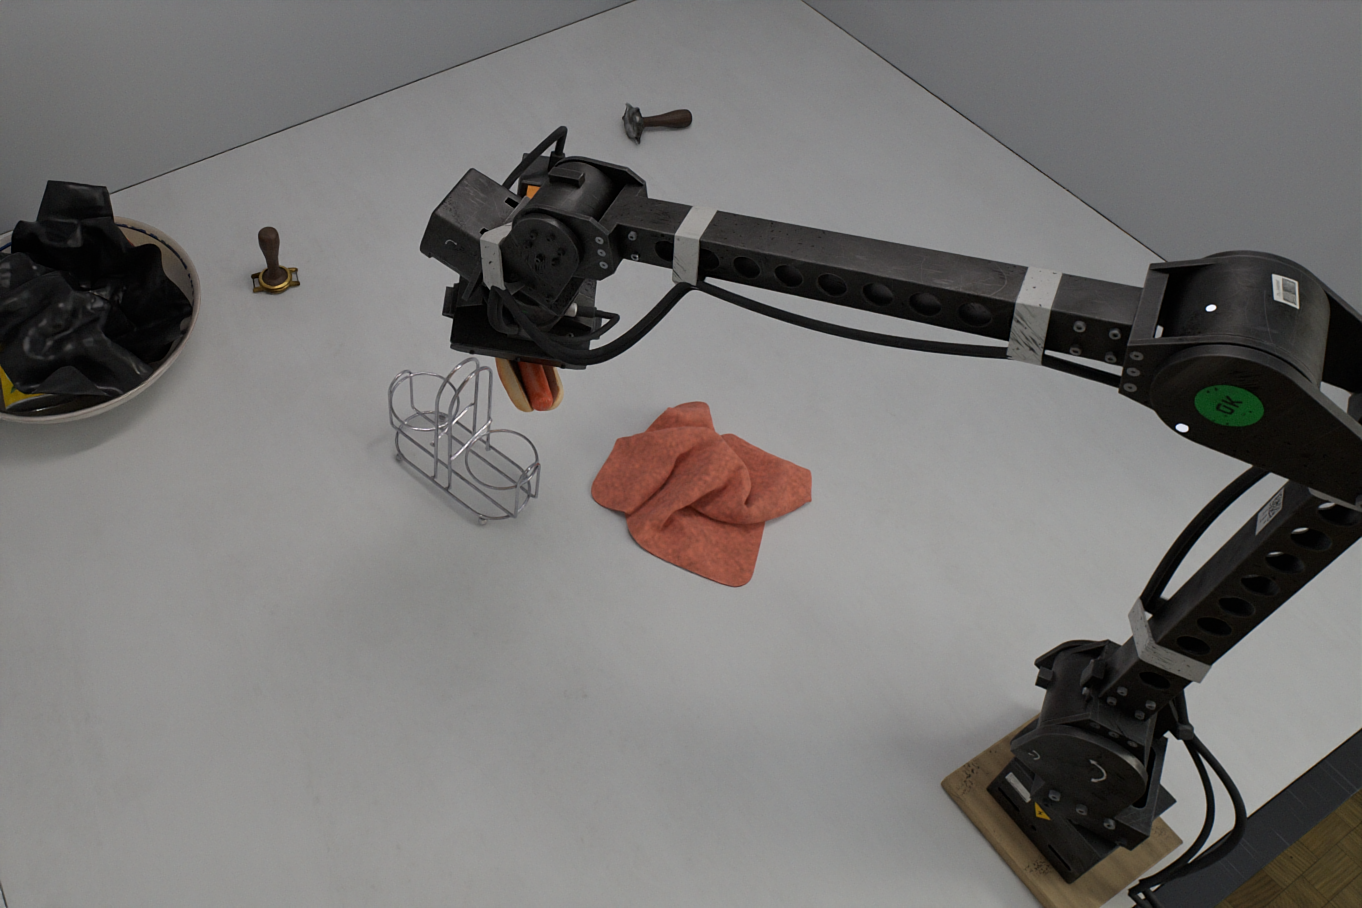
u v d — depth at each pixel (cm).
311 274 143.1
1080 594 111.1
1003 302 66.2
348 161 157.0
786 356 131.8
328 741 104.2
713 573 113.6
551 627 110.8
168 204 152.6
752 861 96.2
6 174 144.5
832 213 147.0
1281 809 97.8
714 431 120.4
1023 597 111.1
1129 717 82.2
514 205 90.9
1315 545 67.8
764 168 153.1
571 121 161.0
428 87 167.2
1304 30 116.3
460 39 167.4
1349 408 63.3
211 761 103.4
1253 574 68.7
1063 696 86.1
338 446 125.7
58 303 120.1
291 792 101.3
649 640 109.5
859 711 104.3
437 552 116.6
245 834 99.1
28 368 118.7
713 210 77.9
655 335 134.6
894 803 98.9
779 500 117.0
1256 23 120.2
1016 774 93.5
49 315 119.6
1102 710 82.5
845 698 105.2
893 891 94.3
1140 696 80.6
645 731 103.8
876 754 101.7
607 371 131.3
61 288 120.8
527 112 162.6
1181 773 99.7
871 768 100.9
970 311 70.0
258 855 97.9
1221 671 105.6
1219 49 124.6
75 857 98.3
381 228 148.1
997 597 111.2
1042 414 125.2
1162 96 132.3
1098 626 108.9
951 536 115.8
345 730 104.8
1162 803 90.5
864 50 169.4
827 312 136.0
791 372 130.3
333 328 137.1
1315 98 117.8
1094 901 91.9
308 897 95.6
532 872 96.3
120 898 96.1
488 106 163.8
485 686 107.1
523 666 108.3
